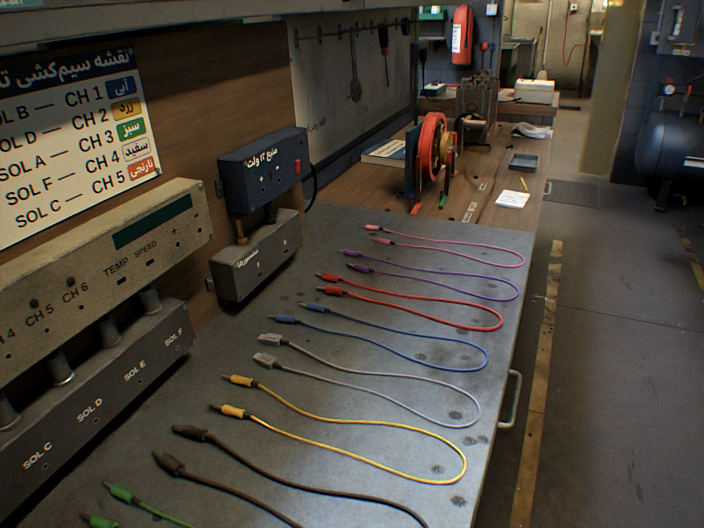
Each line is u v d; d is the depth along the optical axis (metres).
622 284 2.261
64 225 0.444
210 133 0.619
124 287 0.476
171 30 0.721
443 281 0.763
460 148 1.161
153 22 0.445
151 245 0.501
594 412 1.565
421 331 0.651
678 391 1.616
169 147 0.556
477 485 0.437
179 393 0.559
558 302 2.154
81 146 0.444
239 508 0.424
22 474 0.391
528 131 1.848
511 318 0.668
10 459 0.379
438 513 0.413
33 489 0.404
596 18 5.918
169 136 0.552
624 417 1.534
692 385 1.635
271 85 0.728
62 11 0.356
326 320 0.682
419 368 0.586
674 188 3.314
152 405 0.542
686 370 1.706
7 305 0.361
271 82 0.727
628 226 2.828
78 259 0.419
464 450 0.474
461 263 0.811
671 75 2.978
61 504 0.424
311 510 0.421
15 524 0.402
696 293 2.157
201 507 0.425
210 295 0.682
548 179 3.579
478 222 1.135
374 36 1.476
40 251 0.409
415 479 0.443
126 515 0.416
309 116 1.186
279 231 0.749
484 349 0.612
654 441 1.434
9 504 0.381
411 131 1.147
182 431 0.494
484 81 1.625
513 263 0.804
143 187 0.530
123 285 0.474
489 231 0.916
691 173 2.767
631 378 1.694
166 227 0.518
